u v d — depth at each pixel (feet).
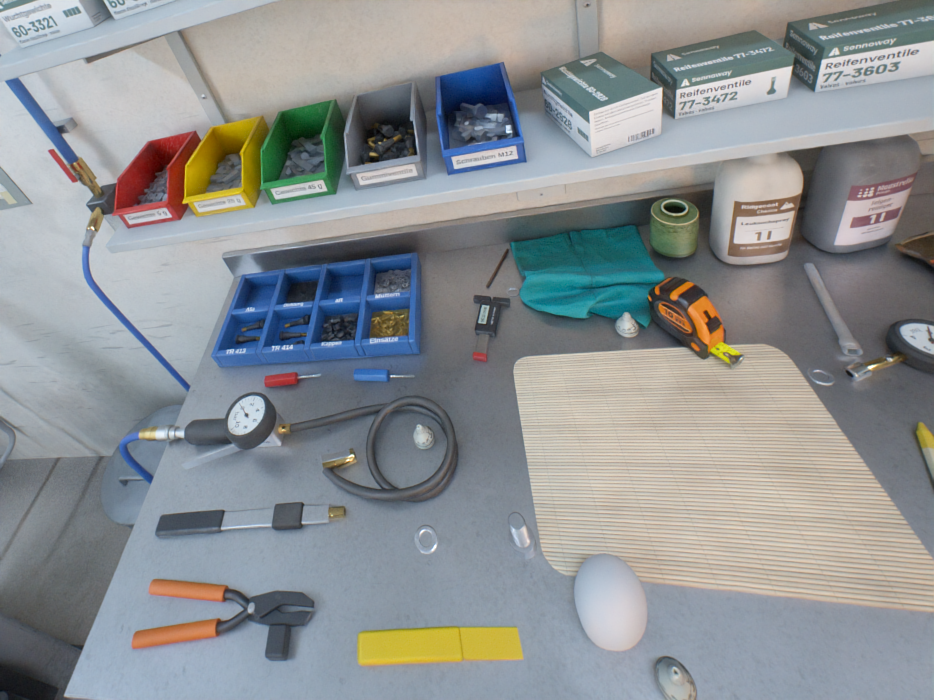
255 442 2.527
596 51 2.494
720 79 1.991
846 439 1.988
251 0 1.784
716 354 2.301
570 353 2.561
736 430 2.100
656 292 2.419
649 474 2.063
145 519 2.561
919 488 1.845
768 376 2.223
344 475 2.430
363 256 3.550
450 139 2.468
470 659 1.797
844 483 1.892
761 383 2.209
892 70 1.900
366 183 2.357
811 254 2.626
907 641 1.595
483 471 2.261
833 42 1.898
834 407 2.087
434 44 2.627
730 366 2.296
